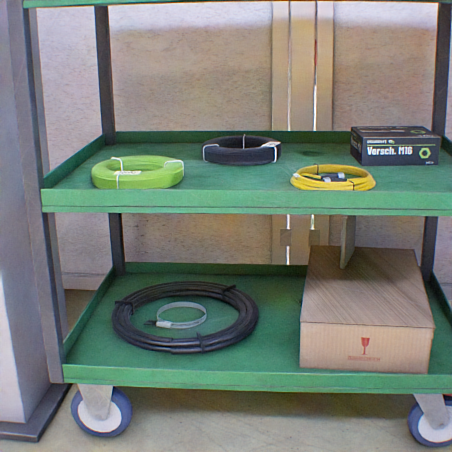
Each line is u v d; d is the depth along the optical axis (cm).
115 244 163.9
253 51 159.7
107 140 155.0
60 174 124.2
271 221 173.5
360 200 104.2
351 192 103.9
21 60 101.0
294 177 119.8
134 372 118.8
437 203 103.2
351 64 158.1
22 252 130.4
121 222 163.8
